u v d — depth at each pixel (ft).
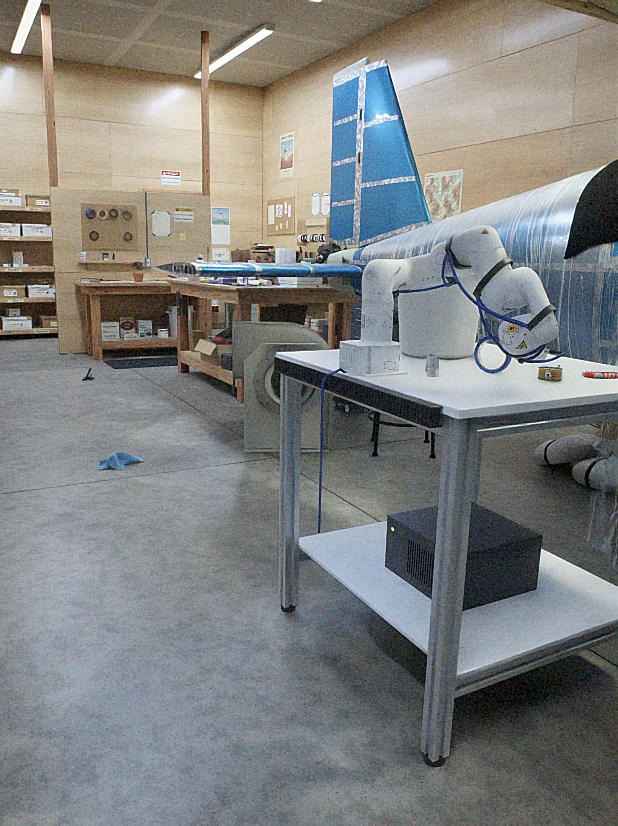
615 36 16.253
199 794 4.724
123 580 7.859
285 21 23.975
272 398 13.140
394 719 5.565
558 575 6.502
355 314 25.134
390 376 5.474
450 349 6.434
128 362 23.517
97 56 28.562
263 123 33.931
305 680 6.066
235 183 33.978
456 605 4.737
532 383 5.303
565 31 17.521
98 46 27.161
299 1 22.031
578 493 11.175
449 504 4.544
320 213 29.751
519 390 4.999
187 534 9.210
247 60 28.913
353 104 14.131
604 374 5.583
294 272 12.994
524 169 19.286
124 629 6.824
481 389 5.004
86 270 24.959
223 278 19.907
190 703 5.710
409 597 6.029
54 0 22.128
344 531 7.468
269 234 34.380
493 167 20.351
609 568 8.420
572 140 17.710
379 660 6.396
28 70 28.492
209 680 6.033
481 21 20.136
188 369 21.923
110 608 7.225
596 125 17.013
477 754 5.173
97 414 15.968
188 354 20.943
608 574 8.255
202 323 25.845
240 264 12.728
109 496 10.582
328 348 13.060
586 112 17.233
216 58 28.111
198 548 8.777
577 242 7.668
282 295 17.241
